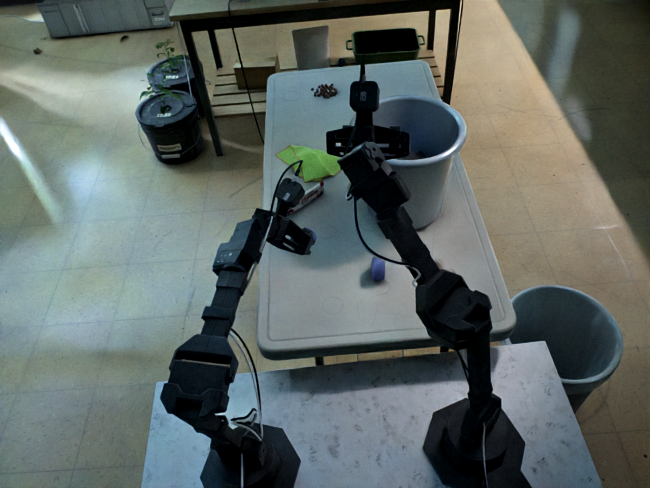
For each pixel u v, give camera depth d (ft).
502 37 11.831
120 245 8.375
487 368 3.230
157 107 9.321
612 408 6.090
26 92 11.715
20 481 6.001
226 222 8.549
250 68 9.360
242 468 3.384
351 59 10.103
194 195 9.035
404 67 6.687
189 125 9.222
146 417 6.423
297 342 4.140
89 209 8.989
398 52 9.194
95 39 13.174
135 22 13.120
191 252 8.170
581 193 8.426
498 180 8.757
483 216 8.242
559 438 3.886
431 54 10.025
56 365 6.994
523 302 5.640
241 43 12.475
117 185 9.355
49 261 8.253
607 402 6.141
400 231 2.943
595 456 5.750
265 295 4.465
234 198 8.914
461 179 5.242
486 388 3.338
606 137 9.297
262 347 4.138
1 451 6.253
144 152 9.935
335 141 3.243
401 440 3.962
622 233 7.818
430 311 3.029
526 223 8.083
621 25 11.849
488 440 3.647
